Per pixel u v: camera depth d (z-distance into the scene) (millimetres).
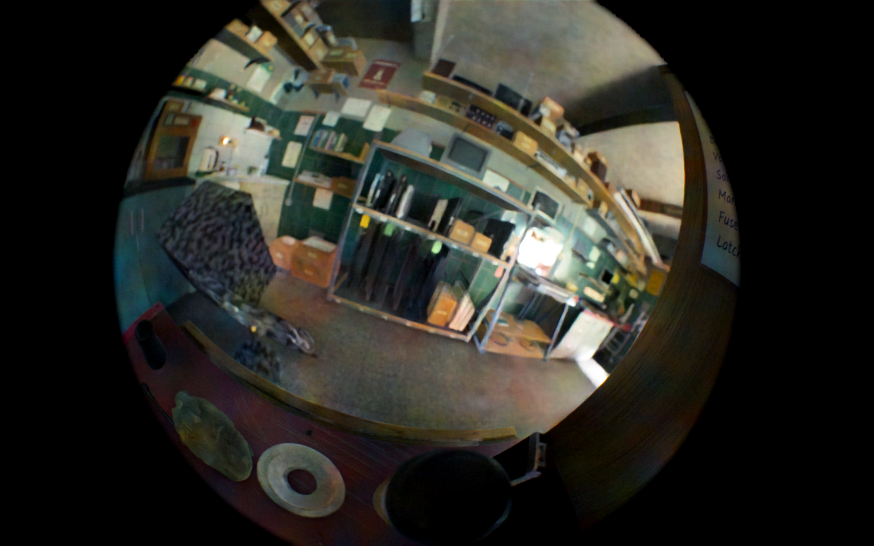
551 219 1918
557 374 1657
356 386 916
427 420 859
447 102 1347
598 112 1050
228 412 65
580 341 1931
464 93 1315
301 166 1661
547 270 2252
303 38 576
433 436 163
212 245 461
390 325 1611
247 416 77
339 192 1565
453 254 2113
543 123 1364
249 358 605
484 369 1470
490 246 1663
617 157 1474
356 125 1578
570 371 1774
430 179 1834
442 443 162
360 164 1730
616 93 611
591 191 1674
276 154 1561
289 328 460
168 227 287
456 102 1349
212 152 617
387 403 889
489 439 168
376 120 1577
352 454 101
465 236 1535
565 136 1423
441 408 972
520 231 2069
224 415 56
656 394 54
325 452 92
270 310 1088
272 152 1542
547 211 1887
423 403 972
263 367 622
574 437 119
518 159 1754
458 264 2155
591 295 2463
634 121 655
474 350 1701
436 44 1061
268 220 1595
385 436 148
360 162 1692
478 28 742
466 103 1484
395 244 1546
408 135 1295
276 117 1329
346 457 96
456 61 1338
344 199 1837
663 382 53
